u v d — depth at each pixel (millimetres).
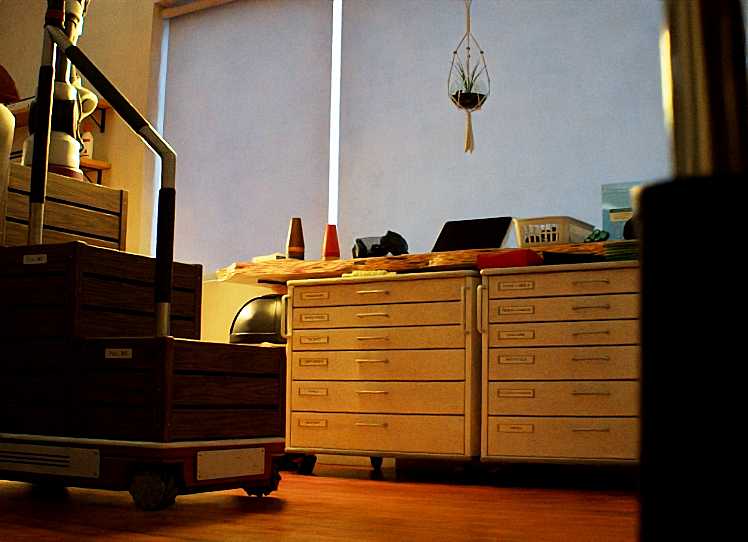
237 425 2568
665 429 330
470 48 4026
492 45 3977
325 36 4402
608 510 2436
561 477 3440
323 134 4348
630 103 3659
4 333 2535
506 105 3918
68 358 2442
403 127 4147
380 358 3367
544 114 3832
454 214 3984
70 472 2392
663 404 331
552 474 3417
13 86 1541
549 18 3862
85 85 5039
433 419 3240
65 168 2900
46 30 2612
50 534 1882
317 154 4353
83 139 4813
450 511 2440
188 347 2410
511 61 3927
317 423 3470
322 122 4358
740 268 325
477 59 4005
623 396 2930
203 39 4773
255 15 4623
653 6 3648
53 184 2775
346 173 4265
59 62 2987
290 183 4409
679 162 349
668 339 332
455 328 3235
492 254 3218
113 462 2349
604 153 3692
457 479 3191
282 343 3697
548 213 3781
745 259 326
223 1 4688
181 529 2035
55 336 2473
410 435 3277
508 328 3139
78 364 2428
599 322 2993
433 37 4120
